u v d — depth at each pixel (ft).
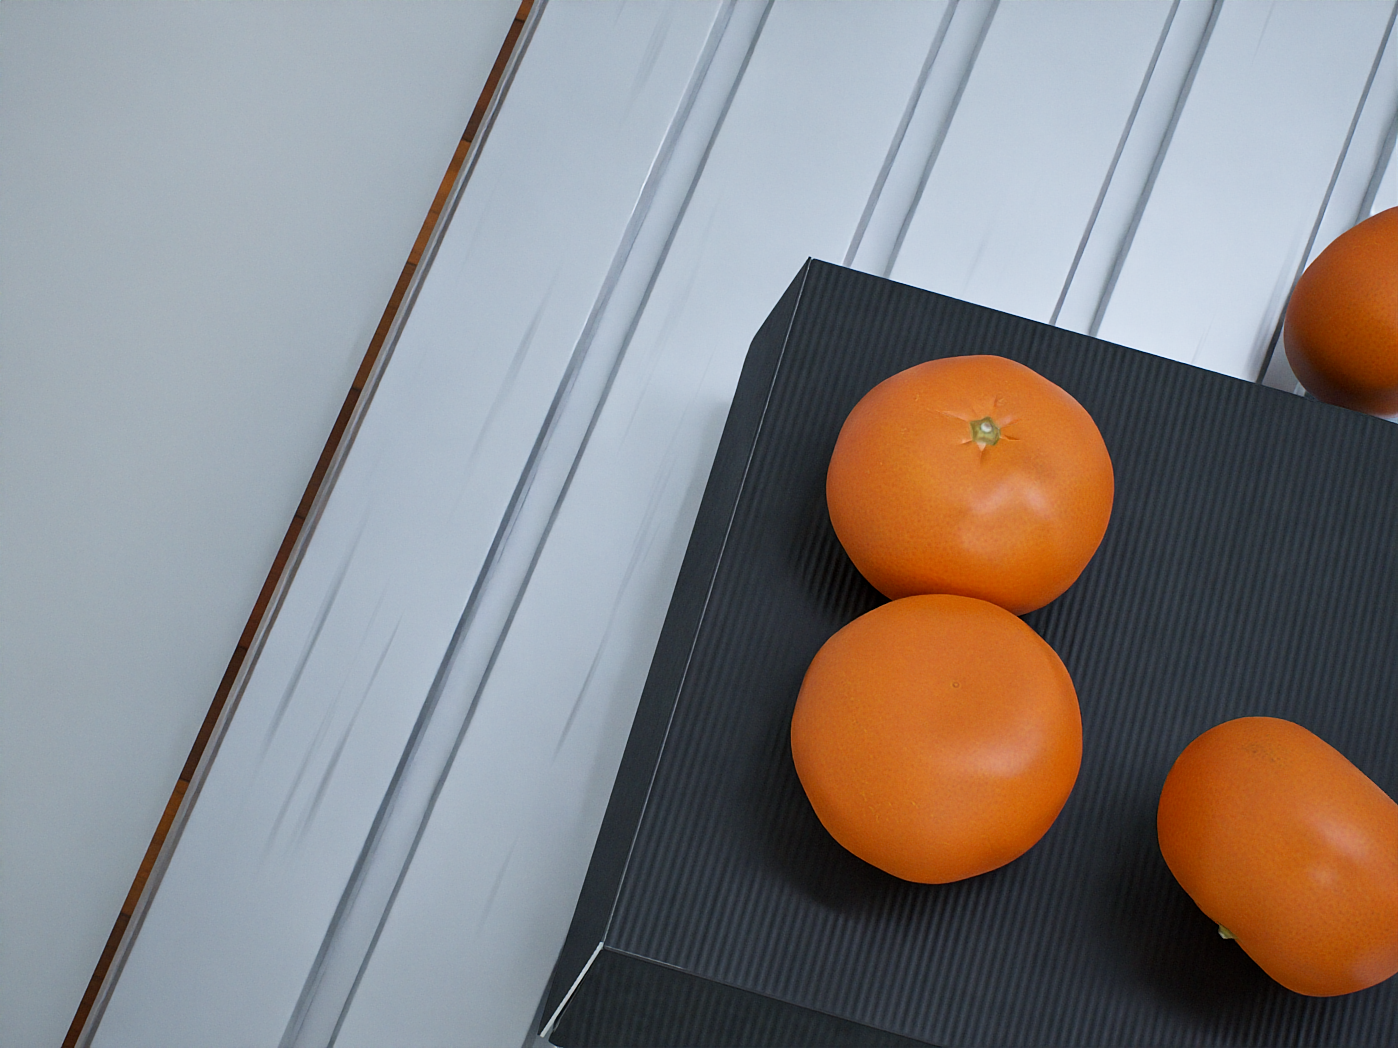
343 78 2.174
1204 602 2.244
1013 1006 2.111
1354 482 2.293
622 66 2.649
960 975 2.117
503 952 2.482
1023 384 2.173
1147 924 2.142
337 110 2.192
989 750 2.045
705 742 2.173
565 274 2.608
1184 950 2.136
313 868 2.494
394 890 2.495
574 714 2.525
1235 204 2.632
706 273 2.610
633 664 2.535
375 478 2.566
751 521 2.244
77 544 1.969
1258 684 2.222
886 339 2.313
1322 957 2.017
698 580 2.282
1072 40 2.662
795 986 2.106
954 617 2.097
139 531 2.103
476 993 2.474
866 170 2.633
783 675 2.197
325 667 2.530
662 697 2.243
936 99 2.690
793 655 2.205
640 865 2.133
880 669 2.073
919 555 2.137
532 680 2.531
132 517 2.073
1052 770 2.062
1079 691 2.209
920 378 2.172
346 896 2.493
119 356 1.904
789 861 2.142
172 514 2.172
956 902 2.139
